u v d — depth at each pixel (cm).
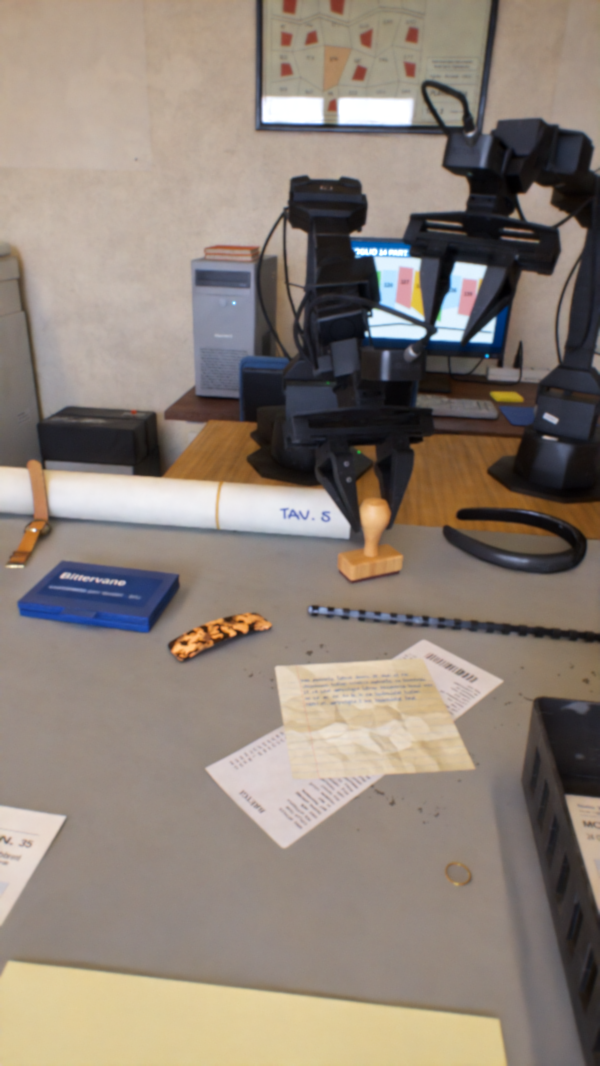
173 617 59.9
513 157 64.3
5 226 236.5
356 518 64.7
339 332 68.1
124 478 75.7
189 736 46.4
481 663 55.0
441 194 214.9
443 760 45.0
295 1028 29.9
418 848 38.7
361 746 45.9
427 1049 29.3
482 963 32.9
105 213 230.4
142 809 40.6
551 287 222.1
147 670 52.9
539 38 194.9
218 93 211.1
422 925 34.5
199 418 176.2
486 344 202.7
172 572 67.3
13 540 72.6
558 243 63.2
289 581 66.3
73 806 40.7
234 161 218.5
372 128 208.1
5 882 35.9
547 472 108.1
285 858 37.9
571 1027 30.4
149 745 45.5
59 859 37.4
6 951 32.7
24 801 40.9
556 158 70.6
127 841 38.6
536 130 65.2
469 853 38.5
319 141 213.0
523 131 65.9
